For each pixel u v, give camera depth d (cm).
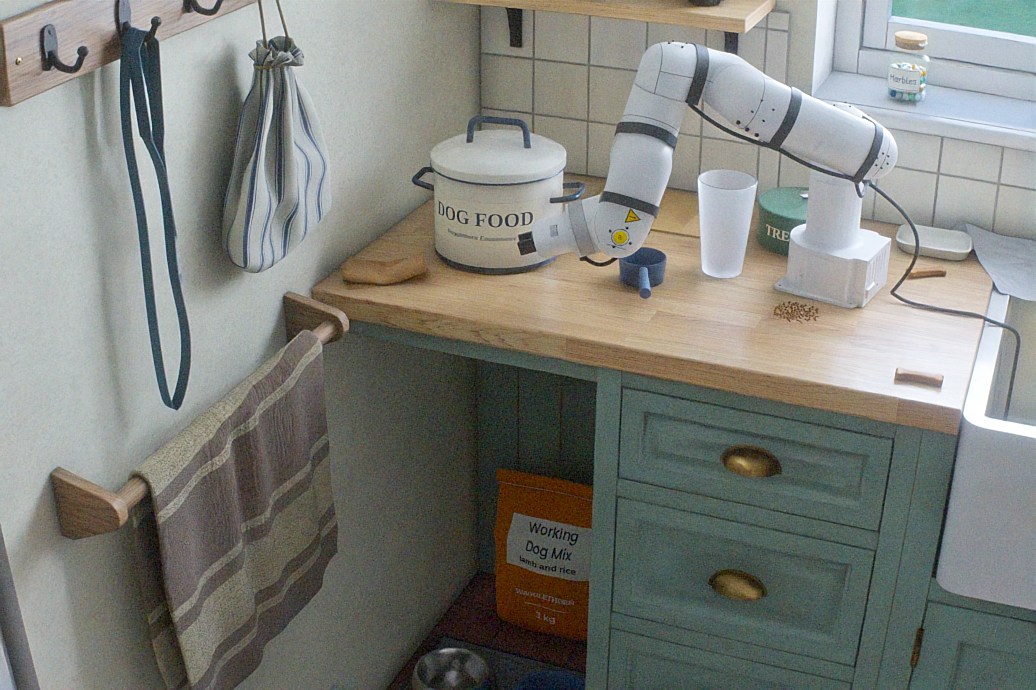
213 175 178.3
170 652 176.7
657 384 194.9
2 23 133.1
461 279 210.4
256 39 181.2
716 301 204.0
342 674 241.9
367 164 217.6
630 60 238.2
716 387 188.0
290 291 201.8
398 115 224.3
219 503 174.8
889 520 189.4
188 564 170.2
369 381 232.2
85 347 159.5
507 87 249.3
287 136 178.1
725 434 194.9
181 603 170.2
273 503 190.2
